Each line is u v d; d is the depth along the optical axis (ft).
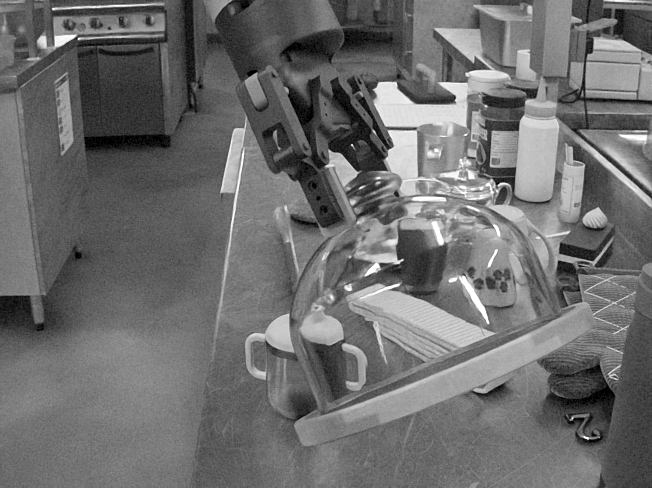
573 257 3.793
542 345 1.456
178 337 9.159
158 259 11.108
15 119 8.143
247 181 5.022
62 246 9.611
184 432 7.518
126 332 9.247
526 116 4.574
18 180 8.391
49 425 7.554
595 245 3.773
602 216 3.947
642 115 6.462
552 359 2.826
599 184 4.553
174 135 16.802
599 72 6.756
